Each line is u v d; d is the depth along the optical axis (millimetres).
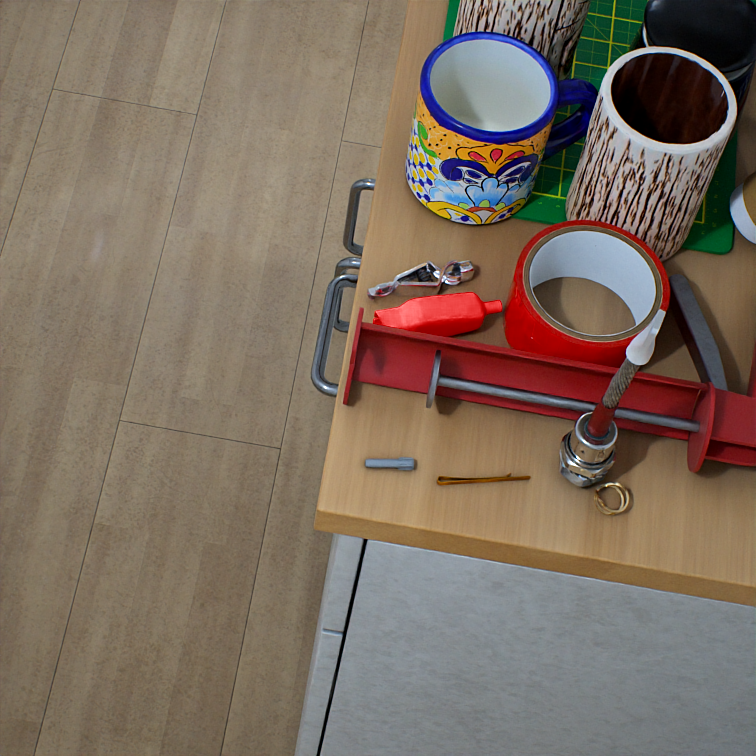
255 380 2215
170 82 2446
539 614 1213
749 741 1338
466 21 1270
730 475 1180
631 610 1190
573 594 1182
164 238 2311
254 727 1983
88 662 2002
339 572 1207
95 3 2506
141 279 2274
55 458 2130
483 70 1255
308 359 2239
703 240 1275
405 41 1347
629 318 1237
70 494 2107
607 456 1133
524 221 1271
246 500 2128
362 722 1409
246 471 2148
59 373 2191
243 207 2350
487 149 1190
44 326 2223
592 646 1242
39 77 2427
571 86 1223
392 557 1174
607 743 1377
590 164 1206
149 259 2292
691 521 1159
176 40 2486
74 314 2237
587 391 1183
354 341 1131
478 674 1306
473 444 1172
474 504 1149
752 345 1236
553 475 1166
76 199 2328
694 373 1219
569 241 1214
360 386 1186
